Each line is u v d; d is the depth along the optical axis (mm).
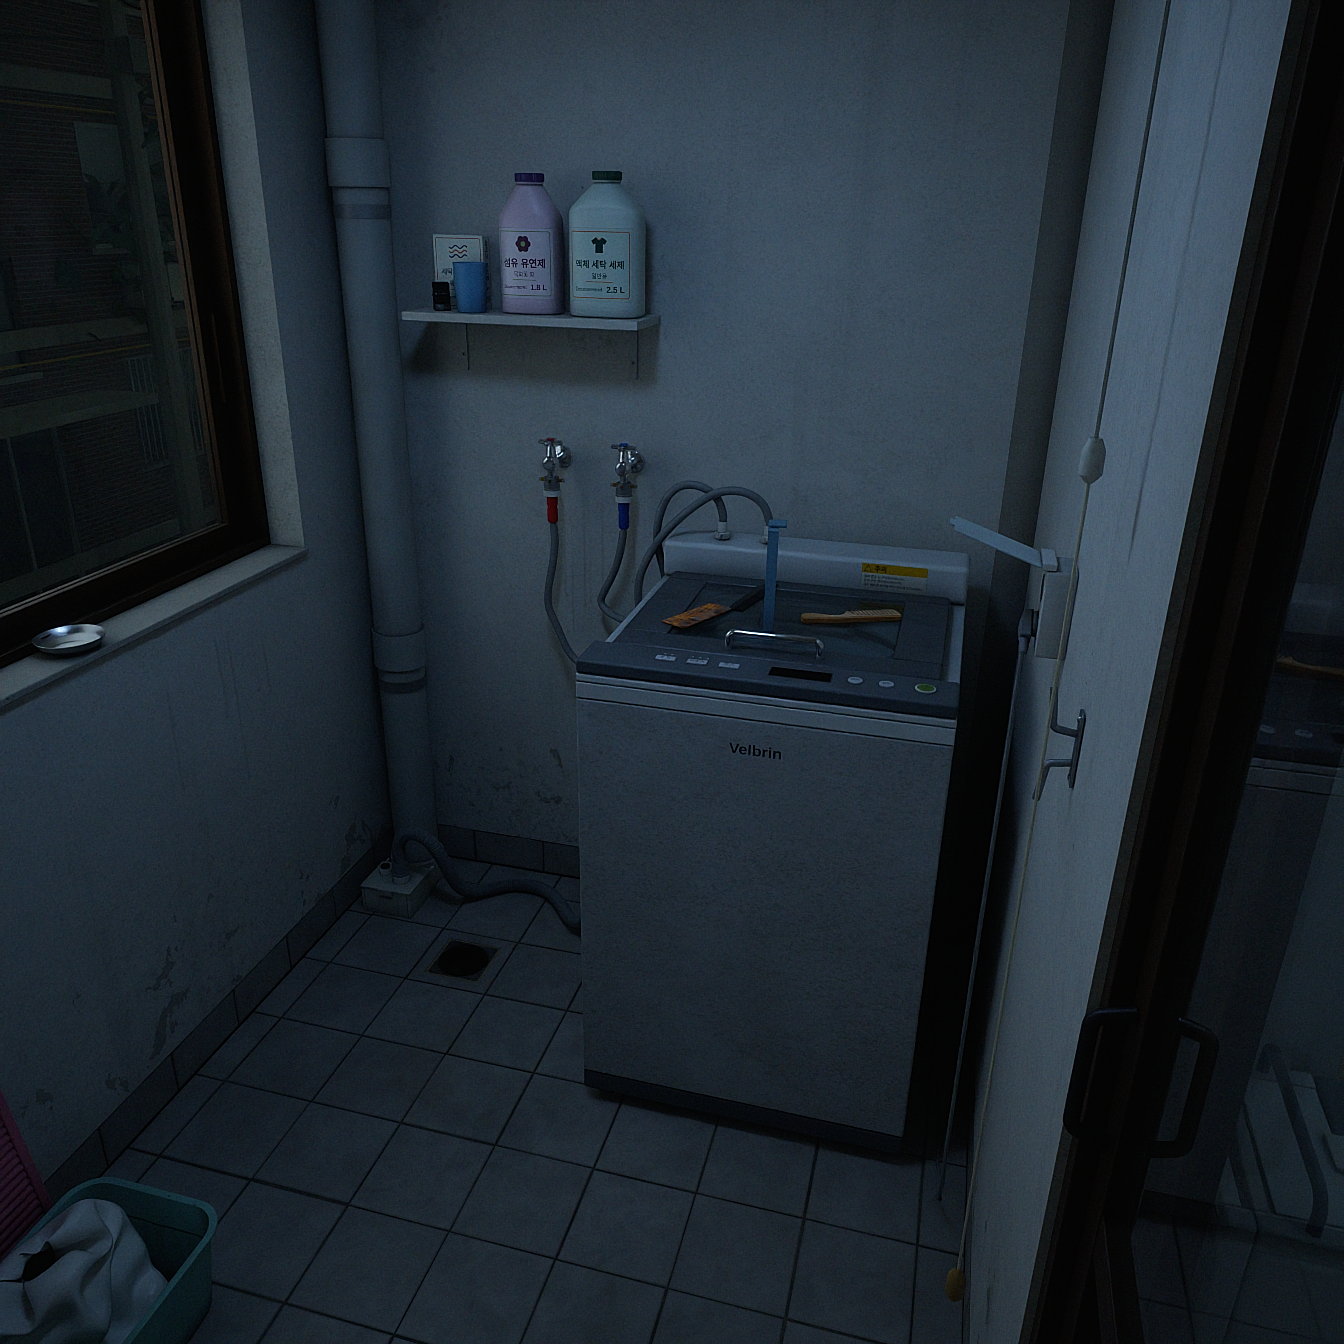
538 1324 1779
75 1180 1971
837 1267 1883
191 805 2164
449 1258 1887
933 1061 2341
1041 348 2165
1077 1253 1037
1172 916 833
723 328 2314
